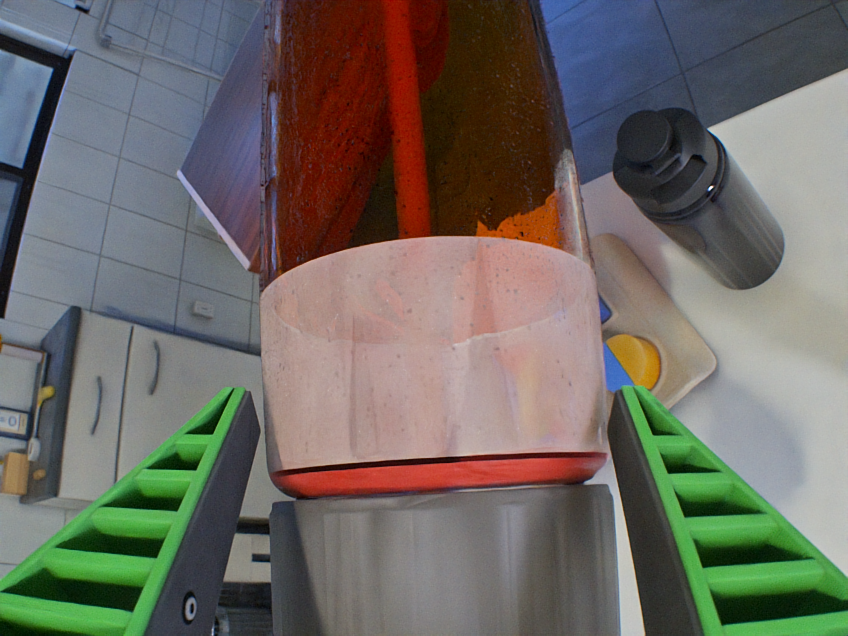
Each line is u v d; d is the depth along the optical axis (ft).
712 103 4.054
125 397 5.408
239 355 6.294
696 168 1.119
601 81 4.888
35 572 0.270
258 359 6.435
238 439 0.354
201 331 7.275
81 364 5.194
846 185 1.312
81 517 0.292
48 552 0.274
